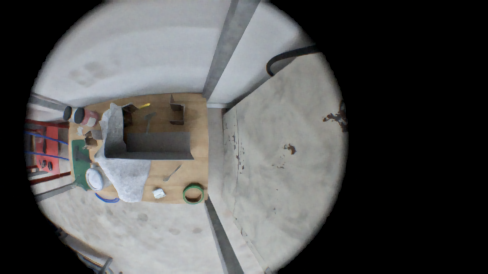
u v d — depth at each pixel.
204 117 0.477
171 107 0.433
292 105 0.177
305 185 0.134
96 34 0.124
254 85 0.405
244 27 0.113
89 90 0.365
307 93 0.127
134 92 0.482
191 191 0.465
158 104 0.478
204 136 0.474
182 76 0.381
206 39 0.198
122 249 0.694
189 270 0.685
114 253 0.687
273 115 0.253
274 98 0.238
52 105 0.311
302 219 0.112
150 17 0.125
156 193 0.457
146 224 0.714
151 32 0.168
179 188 0.465
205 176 0.467
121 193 0.355
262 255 0.177
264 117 0.297
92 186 0.343
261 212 0.269
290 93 0.176
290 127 0.192
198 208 0.723
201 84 0.444
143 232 0.710
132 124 0.470
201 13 0.122
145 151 0.468
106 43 0.163
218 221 0.298
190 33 0.180
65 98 0.353
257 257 0.196
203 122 0.476
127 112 0.434
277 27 0.106
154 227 0.713
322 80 0.081
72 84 0.273
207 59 0.279
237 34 0.134
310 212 0.099
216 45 0.216
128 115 0.439
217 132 0.744
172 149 0.469
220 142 0.741
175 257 0.697
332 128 0.080
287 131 0.203
